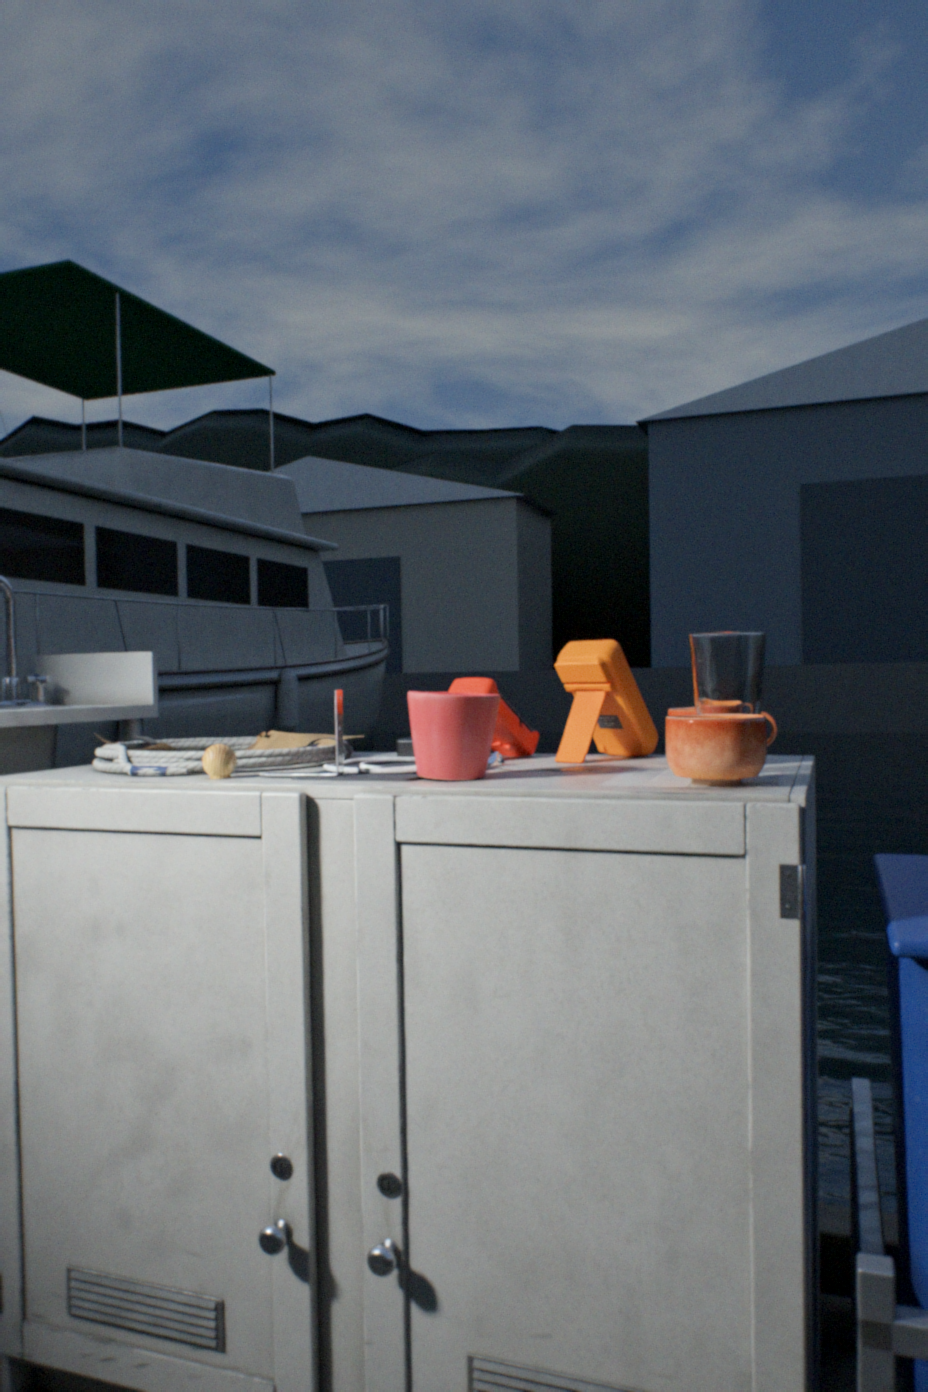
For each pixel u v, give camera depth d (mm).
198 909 1173
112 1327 1232
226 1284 1175
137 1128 1211
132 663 1770
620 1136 1014
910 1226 961
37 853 1249
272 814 1129
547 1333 1046
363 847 1093
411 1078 1089
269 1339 1158
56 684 1826
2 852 1259
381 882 1087
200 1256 1186
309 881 1136
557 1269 1040
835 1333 1421
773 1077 957
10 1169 1270
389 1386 1102
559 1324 1041
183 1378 1193
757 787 1026
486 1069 1060
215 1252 1179
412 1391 1099
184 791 1168
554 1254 1041
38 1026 1256
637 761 1368
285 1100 1135
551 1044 1035
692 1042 987
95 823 1211
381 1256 1066
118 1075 1218
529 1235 1049
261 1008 1148
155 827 1182
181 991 1184
